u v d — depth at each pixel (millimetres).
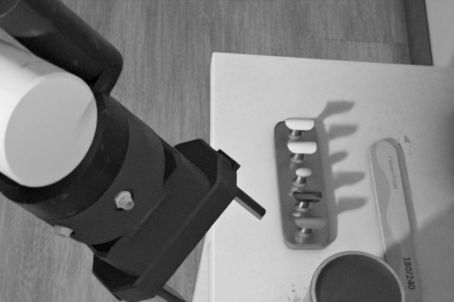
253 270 1086
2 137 616
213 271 1082
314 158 1151
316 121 1184
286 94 1198
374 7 2327
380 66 1230
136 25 2239
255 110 1183
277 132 1163
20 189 702
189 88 2174
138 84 2166
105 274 808
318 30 2280
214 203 799
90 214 716
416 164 1169
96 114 656
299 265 1094
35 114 625
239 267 1086
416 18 2234
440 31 2084
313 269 1094
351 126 1185
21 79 623
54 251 1965
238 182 1136
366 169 1160
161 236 786
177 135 2115
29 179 638
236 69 1208
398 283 985
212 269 1084
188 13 2268
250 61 1215
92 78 709
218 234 1103
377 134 1184
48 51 682
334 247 1109
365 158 1166
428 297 1091
